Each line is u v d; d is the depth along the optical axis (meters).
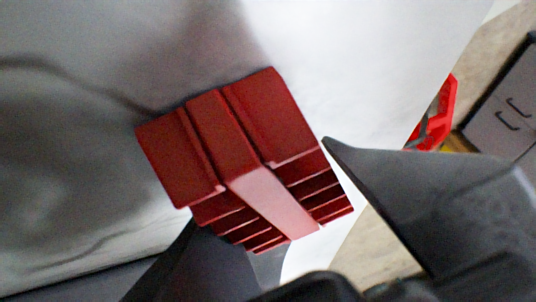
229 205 0.120
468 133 2.141
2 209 0.138
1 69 0.097
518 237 0.073
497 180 0.070
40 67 0.099
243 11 0.107
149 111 0.124
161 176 0.117
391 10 0.125
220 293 0.118
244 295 0.128
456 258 0.074
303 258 0.302
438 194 0.073
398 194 0.081
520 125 1.860
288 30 0.117
